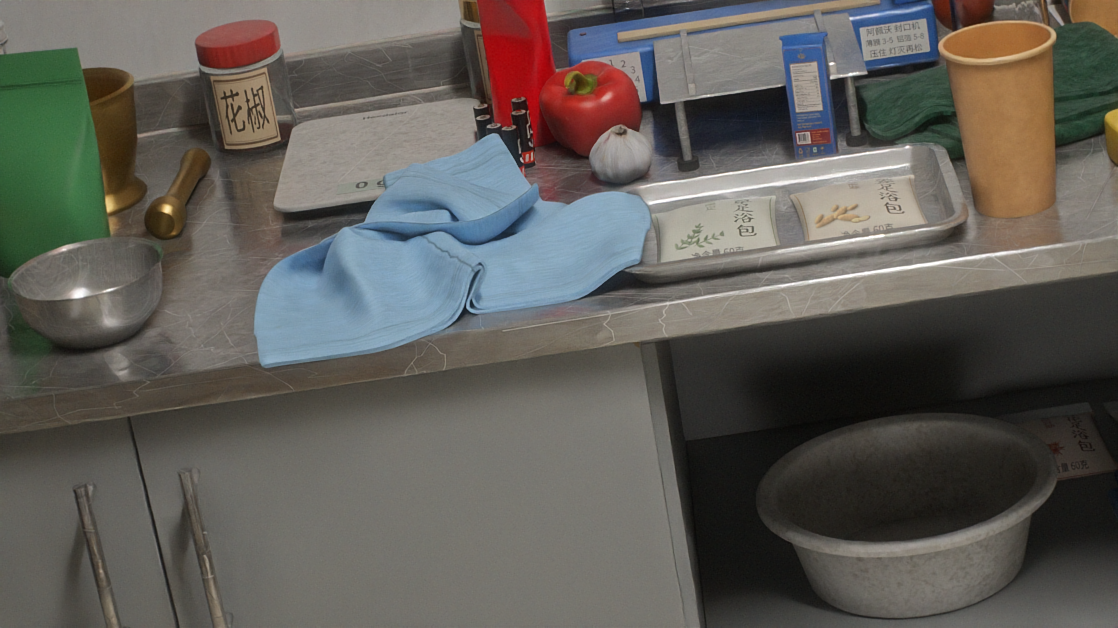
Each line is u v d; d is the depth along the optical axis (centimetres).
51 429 243.6
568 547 247.9
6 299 260.2
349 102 292.7
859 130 262.0
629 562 248.5
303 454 244.6
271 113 282.5
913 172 253.4
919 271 237.0
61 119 259.1
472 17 281.2
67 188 259.9
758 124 270.5
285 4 291.0
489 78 275.1
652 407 245.4
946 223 238.1
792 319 242.6
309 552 247.9
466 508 246.5
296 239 262.3
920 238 239.3
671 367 294.3
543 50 271.0
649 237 249.2
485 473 245.4
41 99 259.3
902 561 263.7
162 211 265.6
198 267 259.9
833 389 305.5
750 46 269.2
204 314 250.1
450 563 248.4
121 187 275.8
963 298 301.9
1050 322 303.0
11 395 240.9
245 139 282.8
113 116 272.1
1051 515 280.9
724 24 276.3
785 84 259.1
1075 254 236.6
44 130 259.5
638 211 247.4
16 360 247.4
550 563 248.4
